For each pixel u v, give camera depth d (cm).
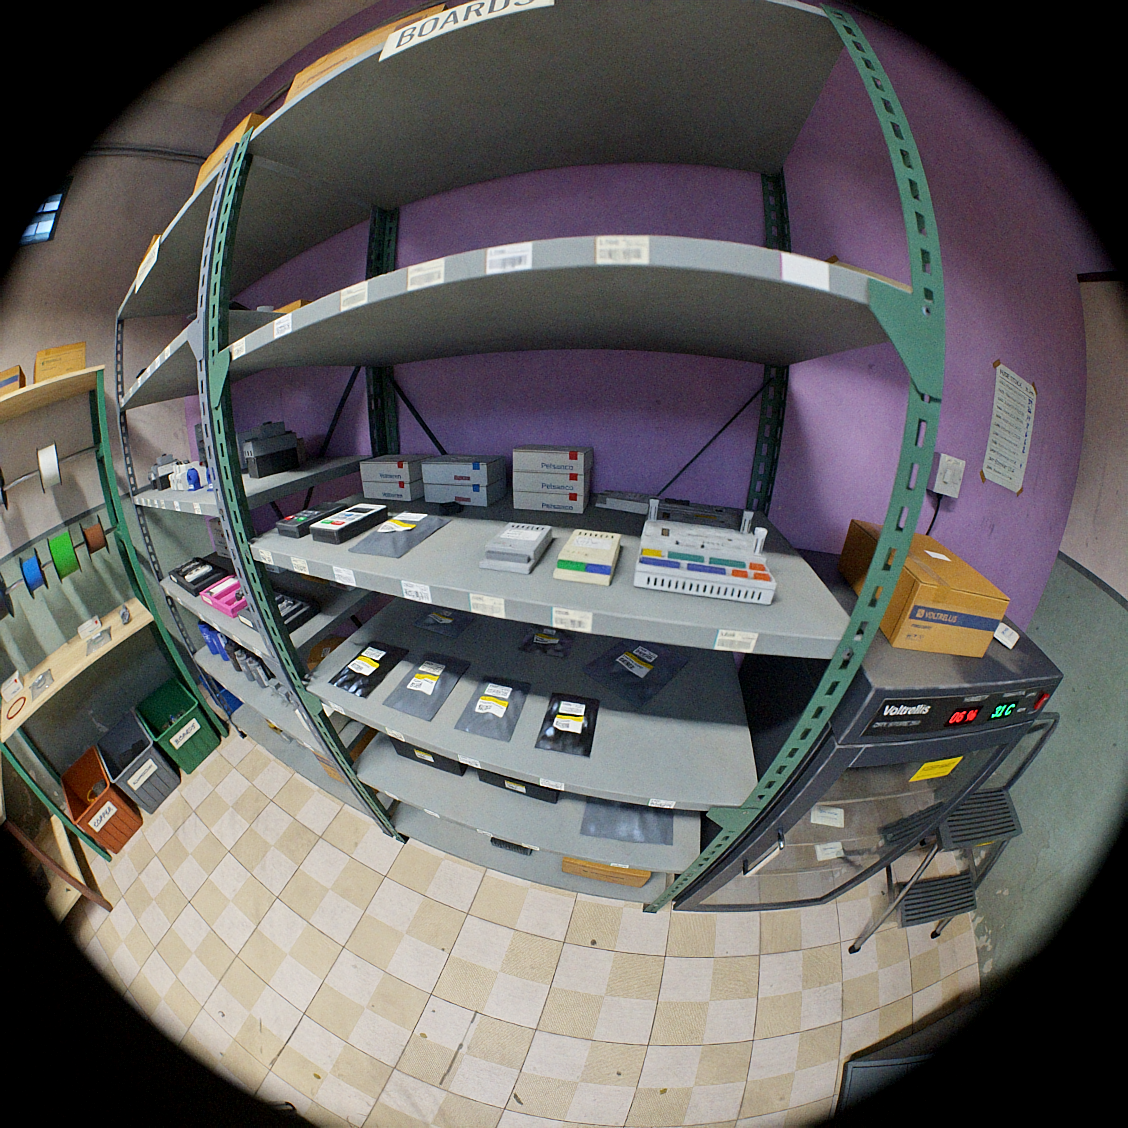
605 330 44.4
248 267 58.5
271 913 50.5
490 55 15.2
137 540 88.7
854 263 41.0
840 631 28.5
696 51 12.2
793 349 38.0
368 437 83.7
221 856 59.9
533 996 47.4
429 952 56.5
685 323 35.9
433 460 63.8
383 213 55.2
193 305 63.1
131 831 41.8
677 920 68.4
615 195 48.4
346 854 80.9
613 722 57.4
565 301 30.9
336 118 20.4
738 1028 29.6
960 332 36.7
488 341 53.3
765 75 12.8
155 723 87.0
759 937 56.8
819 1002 27.9
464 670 68.1
